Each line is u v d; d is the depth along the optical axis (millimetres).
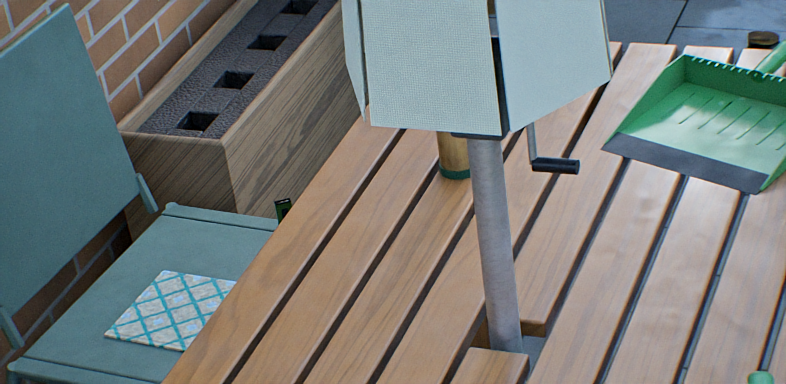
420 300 2078
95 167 2795
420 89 1673
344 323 2036
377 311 2049
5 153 2608
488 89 1645
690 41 4140
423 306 2046
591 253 2098
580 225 2155
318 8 3454
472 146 1827
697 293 2000
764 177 2186
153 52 3295
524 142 2351
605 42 1713
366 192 2289
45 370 2581
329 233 2224
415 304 2063
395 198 2266
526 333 2006
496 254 1896
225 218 2894
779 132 2282
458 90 1658
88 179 2780
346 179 2325
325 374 1954
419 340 1988
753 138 2276
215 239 2840
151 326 2639
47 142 2693
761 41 4065
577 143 2331
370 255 2156
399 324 2021
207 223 2887
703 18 4236
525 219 2183
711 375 1867
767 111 2334
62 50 2726
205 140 2972
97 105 2801
